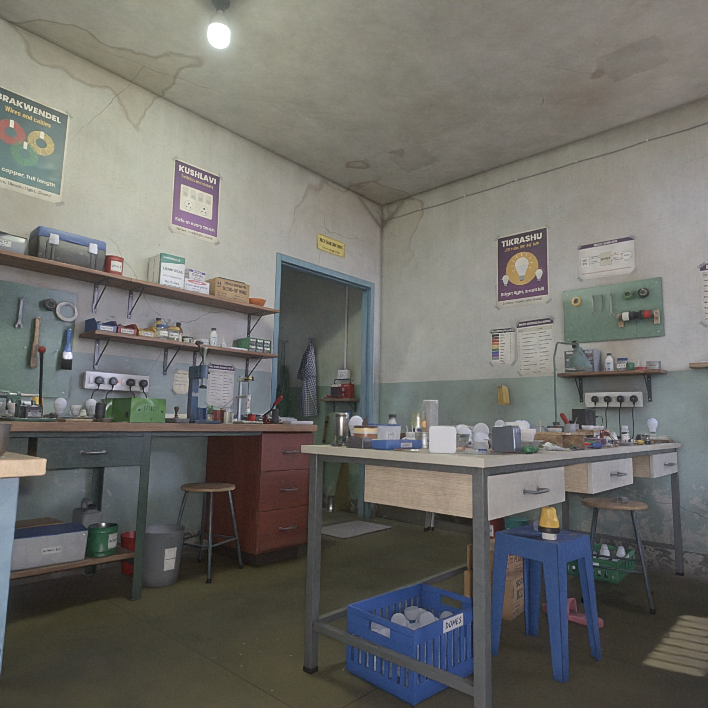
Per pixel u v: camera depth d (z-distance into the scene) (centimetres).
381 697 162.6
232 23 273.8
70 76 297.5
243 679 172.0
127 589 259.0
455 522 413.7
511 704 160.1
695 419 312.9
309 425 329.3
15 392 265.7
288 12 265.6
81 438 232.0
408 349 463.1
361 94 331.0
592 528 259.7
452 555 338.8
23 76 279.5
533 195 398.4
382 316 487.5
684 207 328.8
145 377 313.4
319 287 550.6
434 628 165.7
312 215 432.6
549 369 375.8
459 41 283.3
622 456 235.1
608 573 286.5
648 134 347.6
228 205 371.4
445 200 453.1
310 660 176.9
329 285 540.6
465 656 176.8
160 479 320.4
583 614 230.4
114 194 311.5
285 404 557.5
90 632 206.7
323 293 545.4
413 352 459.0
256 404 377.5
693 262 322.3
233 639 203.0
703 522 304.9
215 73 313.8
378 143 388.9
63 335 284.2
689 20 265.3
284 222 409.4
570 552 187.3
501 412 397.2
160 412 261.0
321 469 186.5
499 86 320.3
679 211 330.4
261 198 394.0
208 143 362.6
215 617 225.0
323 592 260.6
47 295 279.7
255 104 343.9
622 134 358.9
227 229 369.4
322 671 178.6
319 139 385.1
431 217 461.4
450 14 264.7
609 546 322.8
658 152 342.3
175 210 340.3
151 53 297.7
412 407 453.5
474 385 415.2
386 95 331.5
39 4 263.8
